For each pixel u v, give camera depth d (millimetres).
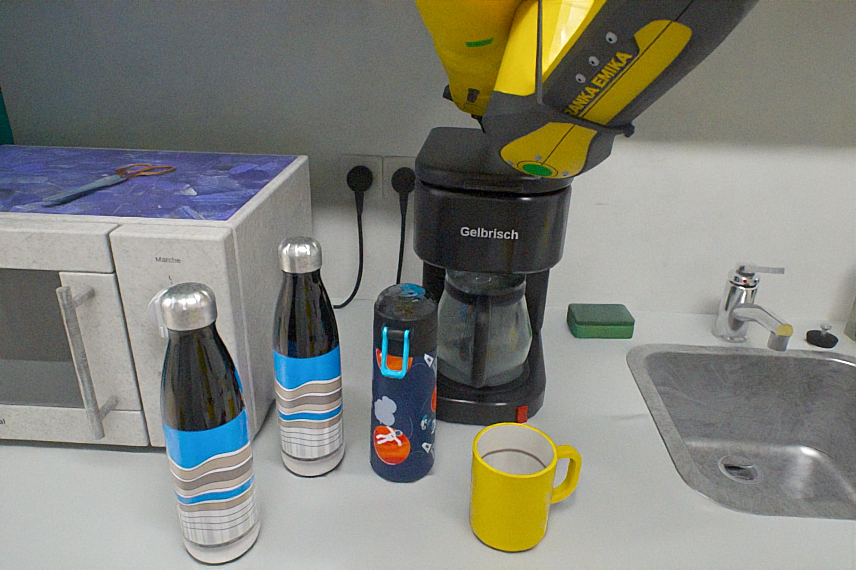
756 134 939
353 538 596
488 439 610
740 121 932
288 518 618
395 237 1036
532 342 880
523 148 444
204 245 585
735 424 976
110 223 614
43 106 974
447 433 748
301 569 562
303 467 658
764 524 627
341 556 577
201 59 934
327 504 636
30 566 558
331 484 663
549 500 577
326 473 679
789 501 654
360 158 973
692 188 978
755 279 933
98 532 595
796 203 979
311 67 930
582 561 578
